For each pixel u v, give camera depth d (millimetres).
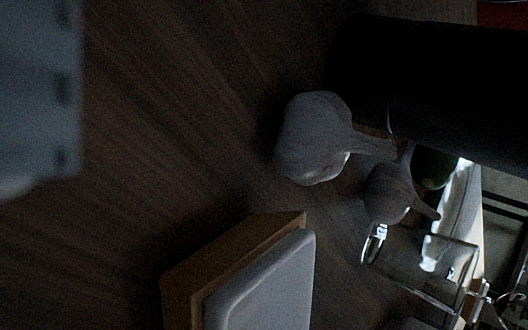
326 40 333
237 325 292
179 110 236
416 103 310
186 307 233
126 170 219
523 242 3591
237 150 285
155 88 219
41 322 205
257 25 266
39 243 193
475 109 289
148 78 214
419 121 315
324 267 450
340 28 344
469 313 1329
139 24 202
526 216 3662
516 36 291
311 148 286
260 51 275
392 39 322
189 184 258
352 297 545
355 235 495
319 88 344
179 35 222
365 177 470
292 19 292
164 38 215
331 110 288
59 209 196
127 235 231
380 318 677
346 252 487
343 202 443
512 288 3340
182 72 230
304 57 316
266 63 283
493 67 283
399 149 531
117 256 230
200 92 244
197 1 225
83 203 205
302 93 299
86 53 186
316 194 391
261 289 309
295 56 307
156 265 255
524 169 291
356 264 524
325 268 453
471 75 289
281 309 314
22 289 193
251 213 317
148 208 238
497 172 4105
